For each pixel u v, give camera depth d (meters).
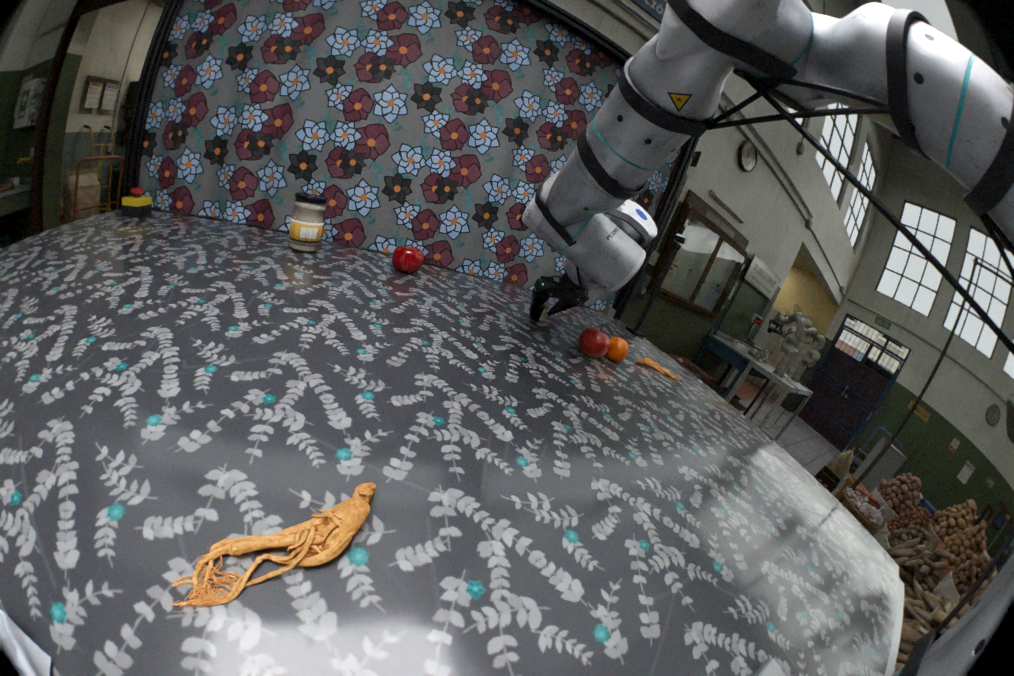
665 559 0.224
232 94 0.535
